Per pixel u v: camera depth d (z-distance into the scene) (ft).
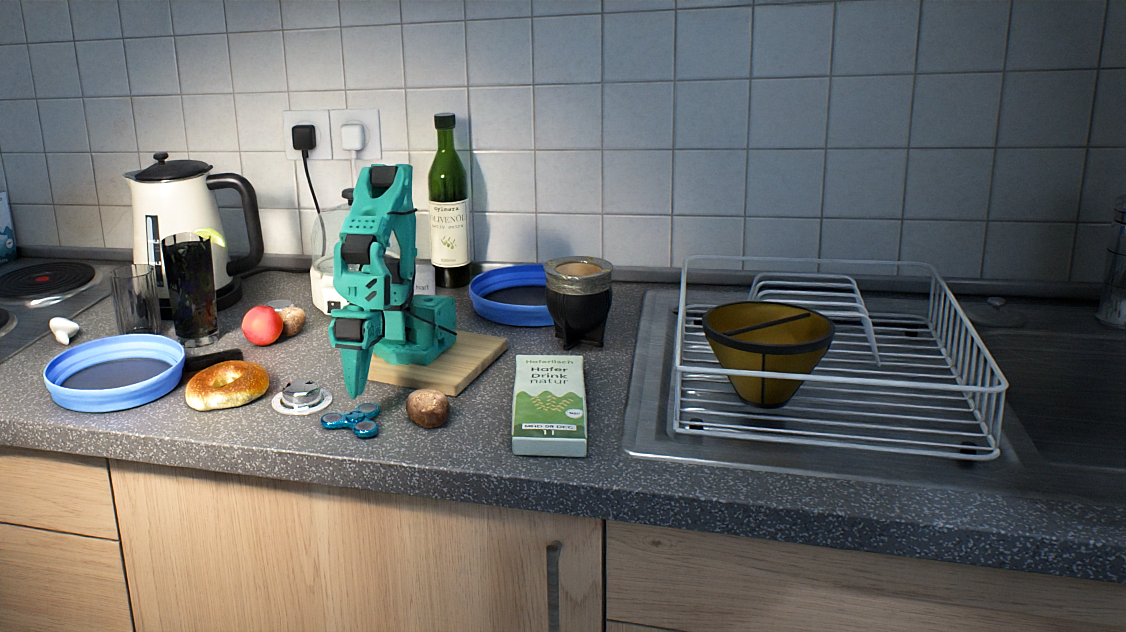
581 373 3.835
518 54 4.869
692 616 3.349
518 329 4.484
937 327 3.919
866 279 4.561
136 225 4.986
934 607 3.053
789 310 3.621
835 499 3.009
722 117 4.625
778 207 4.655
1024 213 4.310
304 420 3.796
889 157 4.430
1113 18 3.999
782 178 4.612
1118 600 2.861
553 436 3.376
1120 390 3.936
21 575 4.446
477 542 3.560
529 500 3.292
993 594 2.979
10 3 5.809
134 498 4.074
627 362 4.057
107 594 4.291
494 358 4.161
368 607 3.817
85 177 5.984
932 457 3.213
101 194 5.980
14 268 5.987
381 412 3.808
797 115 4.511
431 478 3.400
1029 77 4.158
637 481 3.195
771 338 3.653
